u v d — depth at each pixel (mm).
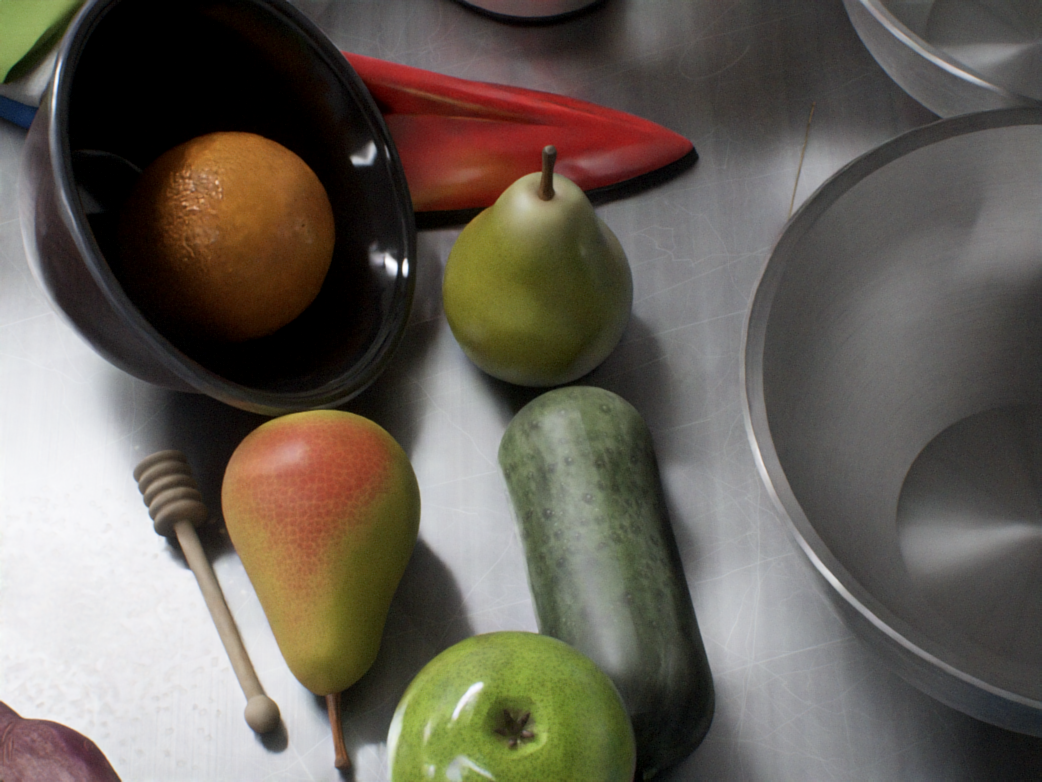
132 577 888
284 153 900
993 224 926
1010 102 932
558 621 841
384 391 935
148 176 894
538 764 748
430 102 958
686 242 978
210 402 929
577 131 976
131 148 945
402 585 891
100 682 865
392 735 771
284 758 852
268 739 856
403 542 850
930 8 1046
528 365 905
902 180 892
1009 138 897
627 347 950
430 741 755
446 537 902
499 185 972
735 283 968
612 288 903
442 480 915
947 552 903
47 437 918
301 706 863
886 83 1026
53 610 879
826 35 1039
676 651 828
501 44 1029
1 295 952
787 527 797
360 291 933
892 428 920
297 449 838
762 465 807
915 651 773
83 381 932
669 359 947
